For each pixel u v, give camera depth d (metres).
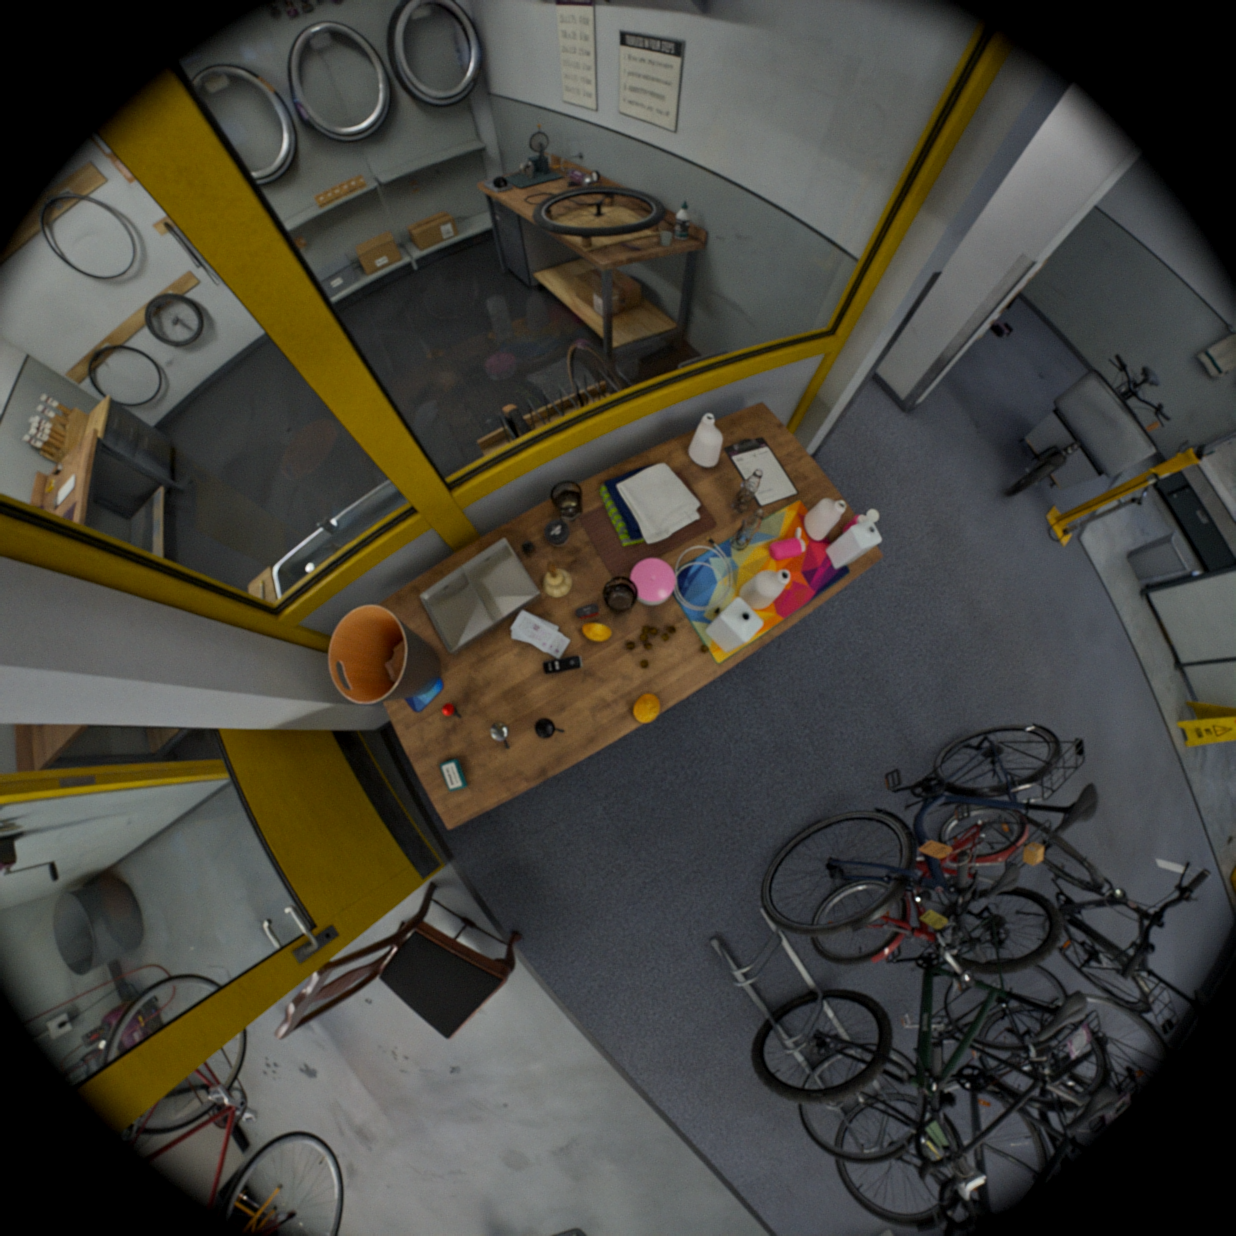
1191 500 1.944
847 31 0.452
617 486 1.202
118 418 1.729
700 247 1.544
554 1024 1.512
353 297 2.599
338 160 1.675
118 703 0.486
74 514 1.239
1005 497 2.158
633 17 0.757
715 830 1.761
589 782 1.820
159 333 1.826
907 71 0.441
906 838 1.247
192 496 2.247
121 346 1.690
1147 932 0.705
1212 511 1.786
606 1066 1.438
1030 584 2.006
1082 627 1.929
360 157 1.739
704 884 1.701
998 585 2.005
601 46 0.940
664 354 2.355
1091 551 2.072
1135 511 2.183
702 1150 1.254
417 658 0.932
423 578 1.192
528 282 2.421
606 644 1.144
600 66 1.032
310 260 2.258
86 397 1.724
